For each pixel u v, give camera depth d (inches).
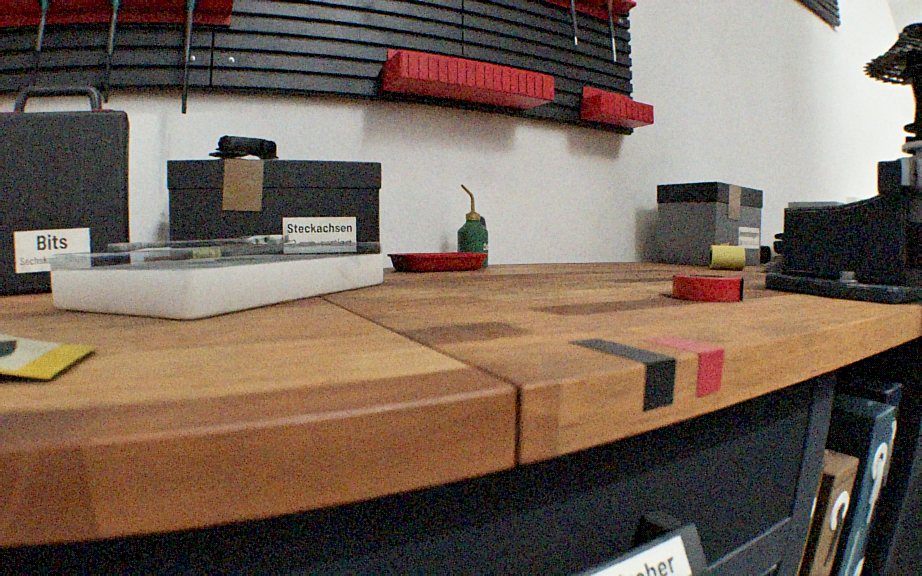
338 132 32.48
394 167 34.55
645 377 7.92
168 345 9.10
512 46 36.20
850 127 65.79
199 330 10.72
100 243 20.71
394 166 34.54
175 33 25.90
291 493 5.55
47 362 6.80
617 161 43.63
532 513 8.86
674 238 41.71
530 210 39.97
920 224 15.38
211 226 23.52
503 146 38.25
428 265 28.93
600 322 11.89
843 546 19.31
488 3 35.20
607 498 9.71
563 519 9.23
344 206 26.25
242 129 29.65
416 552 7.86
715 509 11.69
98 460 4.54
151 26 25.17
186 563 6.20
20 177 18.30
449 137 36.15
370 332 10.65
